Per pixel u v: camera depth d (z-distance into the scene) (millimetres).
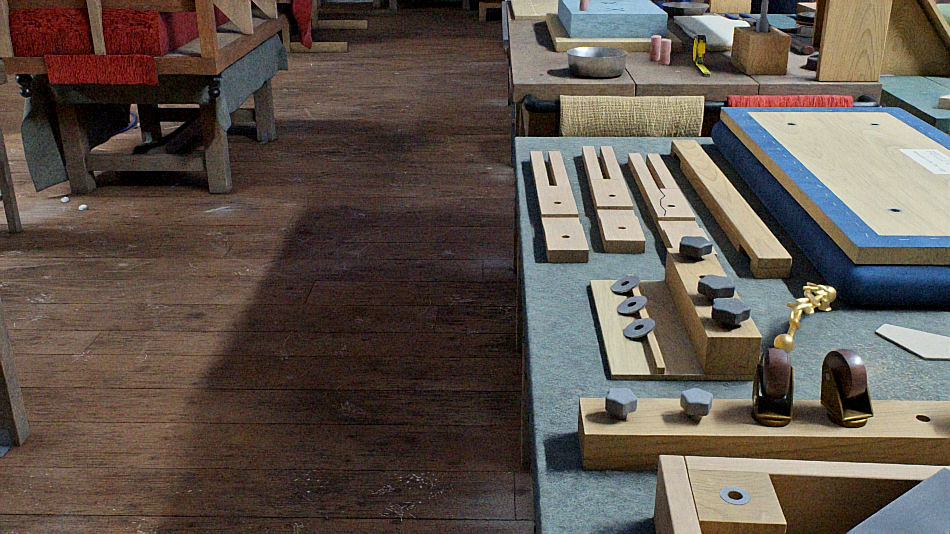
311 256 3127
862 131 1306
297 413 2208
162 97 3565
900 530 520
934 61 1883
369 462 2023
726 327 784
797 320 819
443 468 2001
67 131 3660
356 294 2839
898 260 902
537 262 1028
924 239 915
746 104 1570
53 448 2075
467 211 3546
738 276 991
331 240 3265
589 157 1357
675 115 1572
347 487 1939
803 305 831
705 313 810
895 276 899
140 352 2495
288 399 2268
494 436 2115
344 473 1984
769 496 557
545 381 785
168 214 3522
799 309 828
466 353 2486
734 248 1066
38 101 3533
